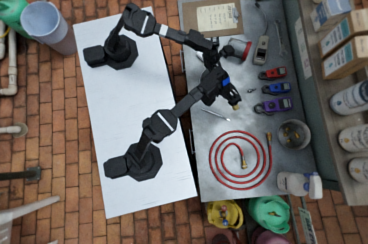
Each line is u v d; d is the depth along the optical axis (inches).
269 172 41.18
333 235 70.05
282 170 41.57
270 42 46.07
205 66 41.93
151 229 73.06
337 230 70.23
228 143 42.97
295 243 70.24
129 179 44.38
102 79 48.44
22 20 72.75
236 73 45.34
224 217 57.51
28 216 76.10
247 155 42.38
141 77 48.02
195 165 75.84
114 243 73.02
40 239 74.62
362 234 69.80
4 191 77.98
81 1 89.29
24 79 84.82
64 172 77.95
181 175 43.94
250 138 42.91
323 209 71.38
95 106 47.45
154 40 49.36
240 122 43.55
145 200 43.51
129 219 74.01
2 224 55.68
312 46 33.06
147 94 47.28
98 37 50.22
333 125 30.94
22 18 72.85
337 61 29.15
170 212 73.73
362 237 69.66
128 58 48.58
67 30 76.95
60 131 80.67
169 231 72.66
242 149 42.63
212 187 41.72
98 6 88.54
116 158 44.91
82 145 79.28
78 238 74.01
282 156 42.00
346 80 31.92
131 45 49.07
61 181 77.45
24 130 80.94
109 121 46.71
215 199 41.32
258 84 44.68
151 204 43.31
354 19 26.65
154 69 48.18
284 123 42.46
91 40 50.19
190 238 72.00
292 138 42.32
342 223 70.50
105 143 45.93
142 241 72.63
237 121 43.62
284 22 46.64
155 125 30.44
